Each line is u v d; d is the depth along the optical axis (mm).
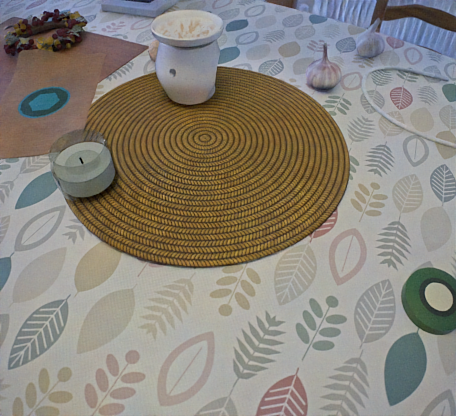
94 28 688
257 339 309
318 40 674
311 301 333
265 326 317
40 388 271
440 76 601
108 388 277
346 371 292
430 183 437
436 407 269
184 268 352
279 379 287
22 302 320
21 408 258
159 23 464
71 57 600
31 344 295
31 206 394
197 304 329
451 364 293
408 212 406
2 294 323
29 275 339
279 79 563
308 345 307
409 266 359
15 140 462
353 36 693
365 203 412
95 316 316
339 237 381
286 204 402
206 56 454
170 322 316
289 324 319
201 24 477
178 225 379
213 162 439
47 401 264
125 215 385
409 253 370
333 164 445
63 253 357
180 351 300
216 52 466
